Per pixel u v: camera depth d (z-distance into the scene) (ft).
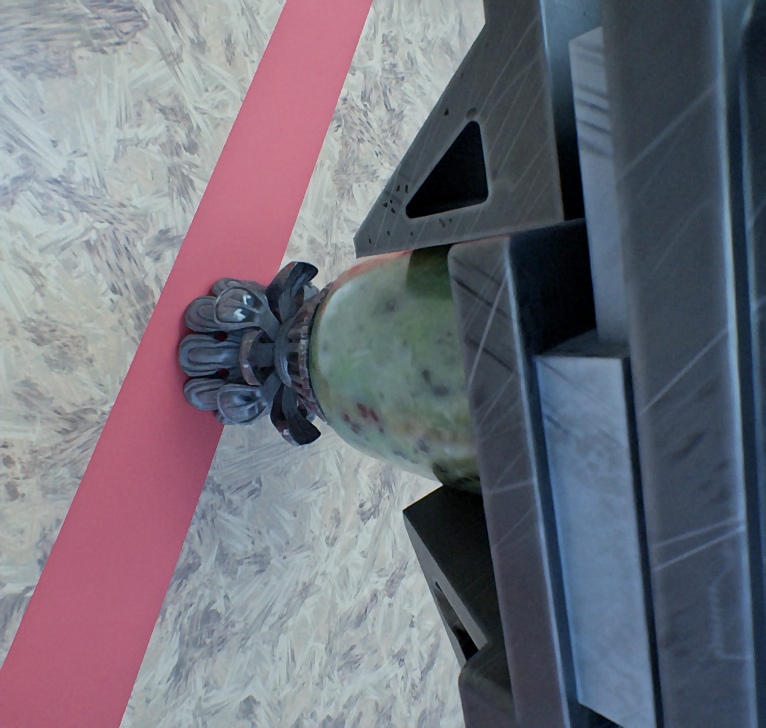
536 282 0.167
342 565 0.743
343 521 0.744
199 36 0.535
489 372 0.174
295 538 0.662
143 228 0.487
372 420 0.367
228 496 0.573
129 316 0.477
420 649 0.933
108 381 0.462
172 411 0.514
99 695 0.458
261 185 0.606
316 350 0.398
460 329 0.178
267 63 0.611
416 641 0.921
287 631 0.652
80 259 0.441
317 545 0.698
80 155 0.440
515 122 0.232
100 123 0.453
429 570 0.330
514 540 0.184
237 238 0.578
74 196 0.436
